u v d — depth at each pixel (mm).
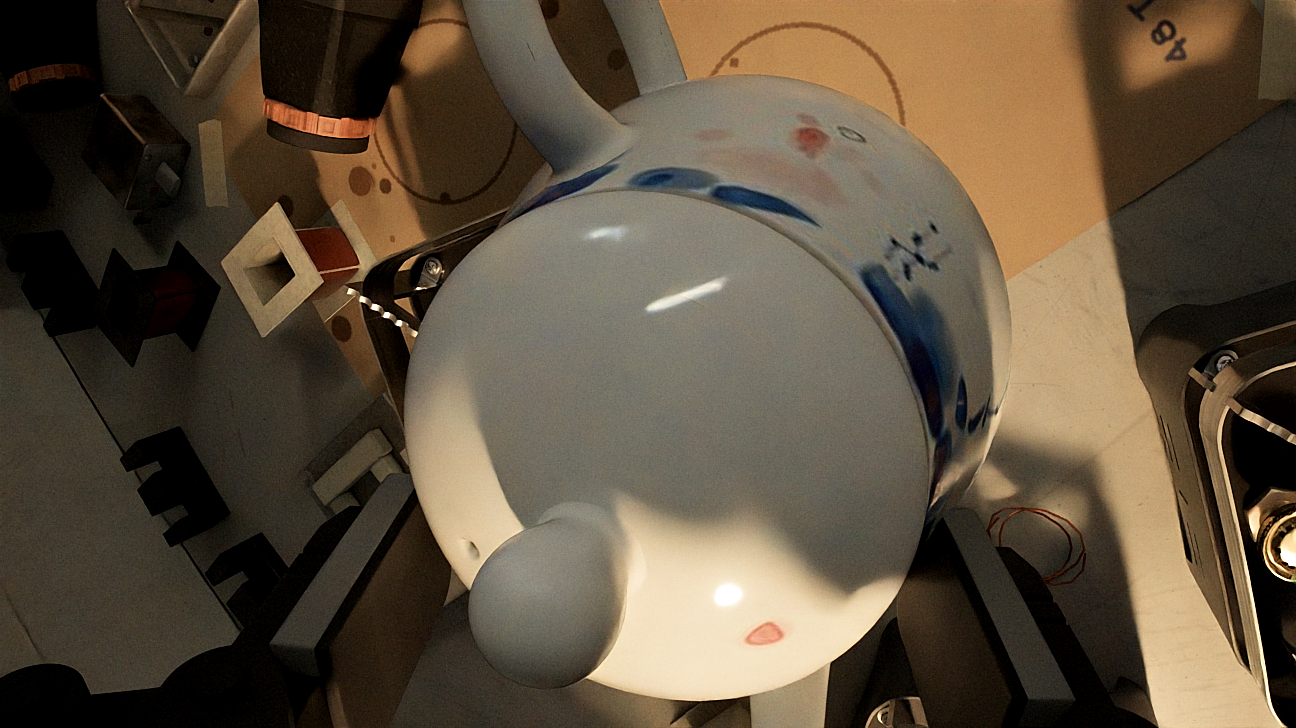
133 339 398
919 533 80
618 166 89
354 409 403
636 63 130
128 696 71
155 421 475
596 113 92
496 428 77
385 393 381
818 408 71
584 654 63
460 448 81
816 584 75
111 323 402
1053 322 267
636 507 72
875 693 275
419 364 88
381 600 88
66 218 466
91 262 465
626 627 79
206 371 443
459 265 87
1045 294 266
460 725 432
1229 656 268
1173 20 229
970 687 82
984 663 79
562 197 86
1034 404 276
